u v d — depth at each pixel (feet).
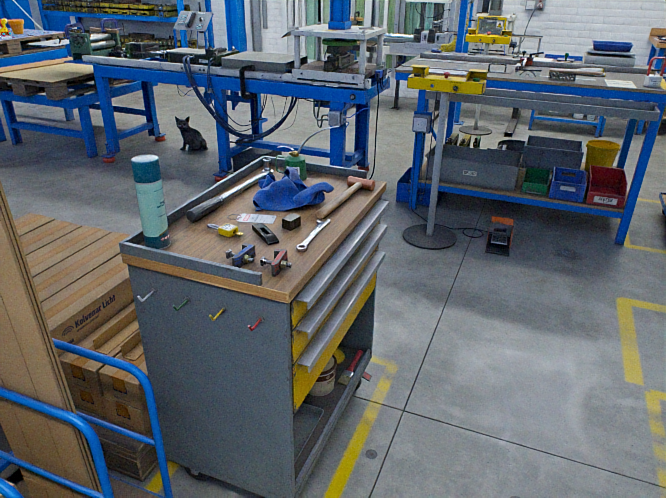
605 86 9.996
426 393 7.216
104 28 15.289
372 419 6.793
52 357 3.909
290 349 4.346
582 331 8.481
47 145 16.550
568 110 9.961
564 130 18.780
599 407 7.027
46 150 16.119
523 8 19.975
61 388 4.047
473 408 6.983
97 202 12.729
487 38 17.027
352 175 6.121
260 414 4.765
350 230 5.115
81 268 6.953
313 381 5.009
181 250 4.553
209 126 18.667
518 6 20.007
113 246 7.494
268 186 5.443
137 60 13.852
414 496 5.820
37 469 4.631
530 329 8.510
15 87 14.772
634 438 6.573
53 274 6.812
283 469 4.981
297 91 12.386
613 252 10.831
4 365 4.151
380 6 21.553
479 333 8.402
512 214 12.416
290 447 4.807
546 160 12.748
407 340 8.223
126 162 15.257
